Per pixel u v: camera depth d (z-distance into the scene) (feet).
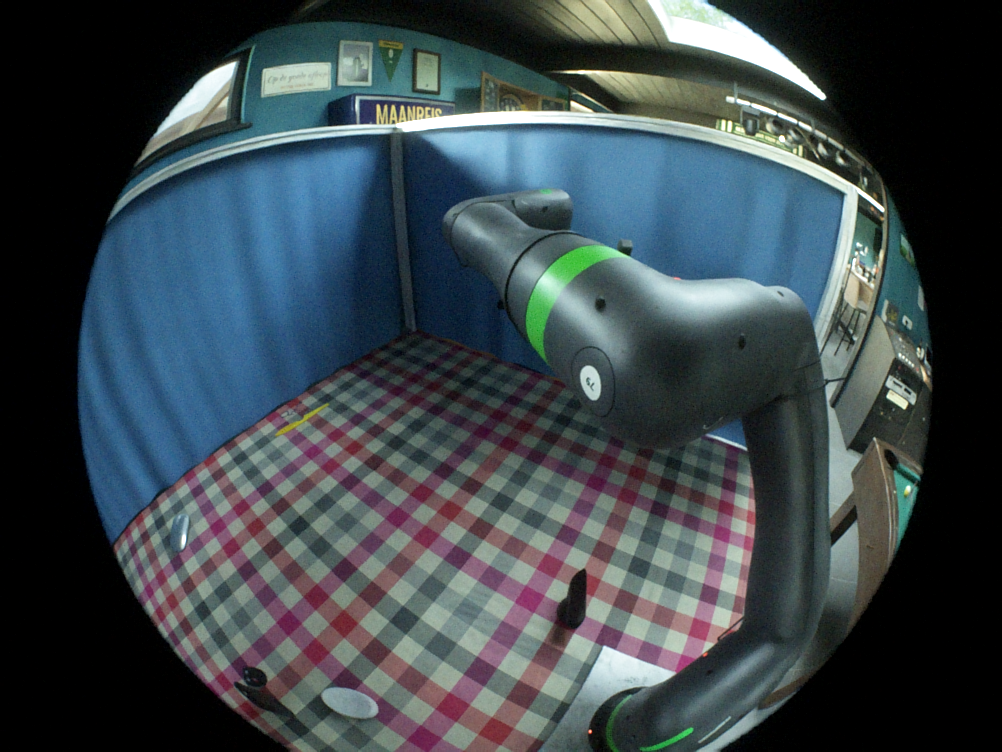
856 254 12.097
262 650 1.347
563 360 0.856
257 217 2.339
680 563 1.995
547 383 3.632
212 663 1.087
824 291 1.859
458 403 3.330
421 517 2.300
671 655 1.491
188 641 1.120
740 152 1.797
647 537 2.180
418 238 3.746
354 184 3.064
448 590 1.879
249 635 1.400
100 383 1.382
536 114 2.318
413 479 2.570
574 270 0.869
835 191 1.482
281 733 0.848
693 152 2.003
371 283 3.776
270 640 1.422
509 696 1.366
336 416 3.108
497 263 1.237
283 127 3.447
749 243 2.113
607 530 2.241
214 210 1.979
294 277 2.907
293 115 3.470
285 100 3.225
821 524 0.837
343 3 2.577
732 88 5.328
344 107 3.687
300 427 2.956
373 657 1.487
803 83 3.149
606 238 2.737
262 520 2.120
